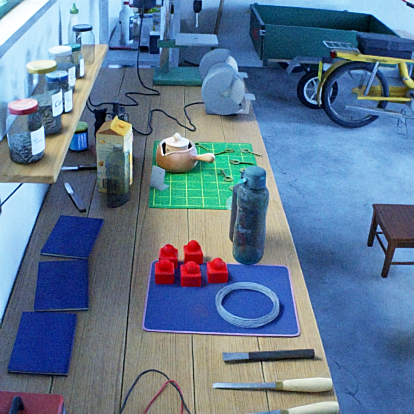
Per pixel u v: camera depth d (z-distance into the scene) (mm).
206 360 1241
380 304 2813
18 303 1354
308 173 3971
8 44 1287
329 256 3146
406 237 2864
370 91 4616
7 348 1222
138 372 1198
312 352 1253
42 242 1576
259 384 1176
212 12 5674
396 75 6109
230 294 1432
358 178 3958
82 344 1256
